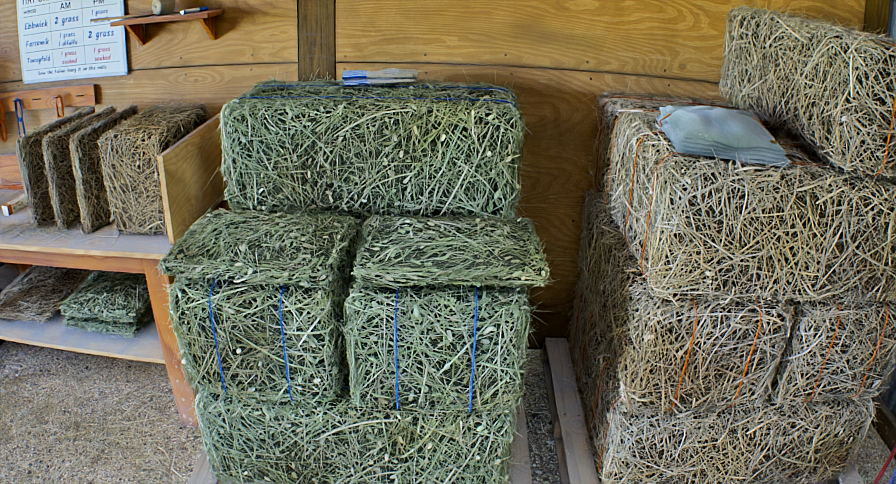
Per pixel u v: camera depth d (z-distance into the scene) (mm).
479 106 1815
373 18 2179
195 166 2044
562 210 2463
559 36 2187
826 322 1469
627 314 1658
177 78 2275
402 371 1563
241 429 1647
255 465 1687
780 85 1635
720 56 2185
